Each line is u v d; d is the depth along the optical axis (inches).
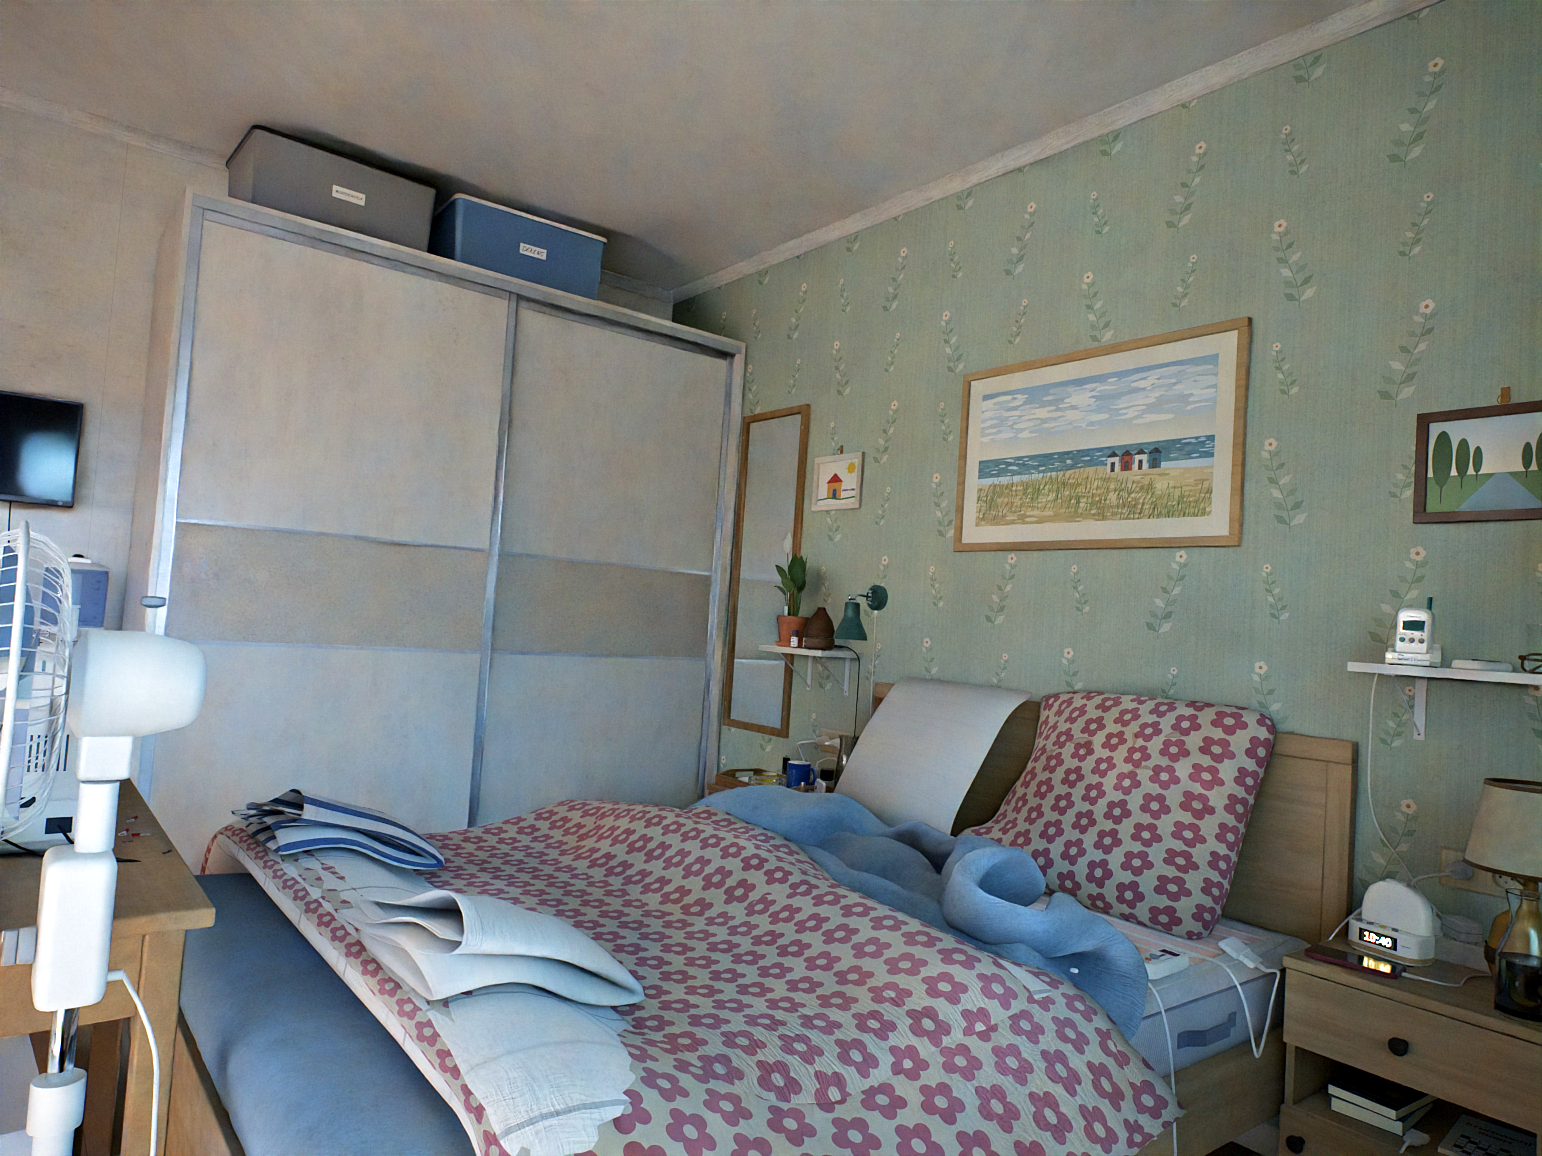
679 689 154.86
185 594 112.00
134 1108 45.49
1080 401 108.90
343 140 127.13
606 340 146.58
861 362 138.20
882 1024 52.56
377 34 102.66
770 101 110.74
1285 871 86.78
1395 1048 66.41
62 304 123.83
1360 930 75.52
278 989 57.30
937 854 85.74
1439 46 83.99
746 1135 42.64
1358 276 87.62
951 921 68.22
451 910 53.52
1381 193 86.67
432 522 129.27
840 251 143.68
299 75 111.83
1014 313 117.62
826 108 111.44
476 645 133.02
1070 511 108.79
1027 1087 51.06
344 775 122.68
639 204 140.92
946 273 126.81
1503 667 74.33
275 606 117.75
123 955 45.59
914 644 126.05
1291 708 89.17
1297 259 91.94
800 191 133.23
